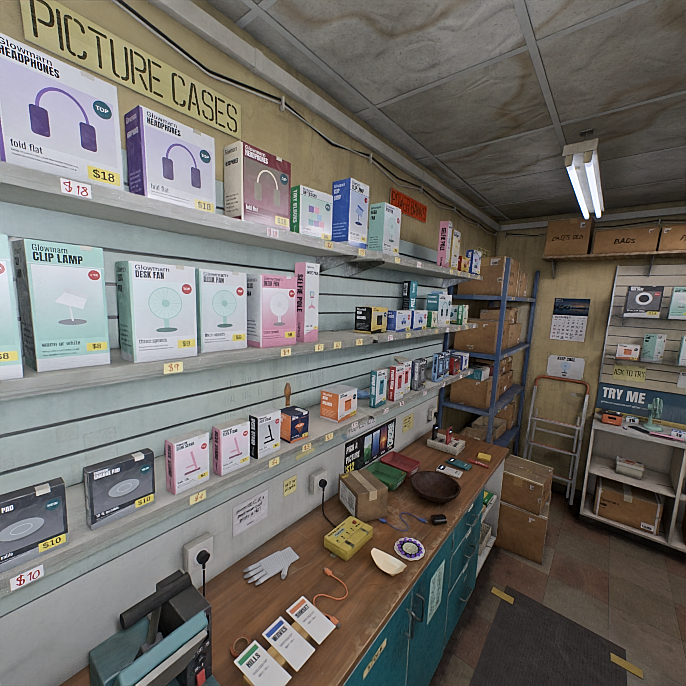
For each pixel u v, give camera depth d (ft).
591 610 6.659
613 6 3.094
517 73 3.973
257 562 4.192
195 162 2.587
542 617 6.440
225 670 3.020
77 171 1.977
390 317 5.100
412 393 5.738
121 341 2.428
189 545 3.590
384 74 4.056
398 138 5.625
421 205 6.807
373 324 4.768
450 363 7.250
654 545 8.449
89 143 2.006
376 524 4.962
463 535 5.578
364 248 4.145
